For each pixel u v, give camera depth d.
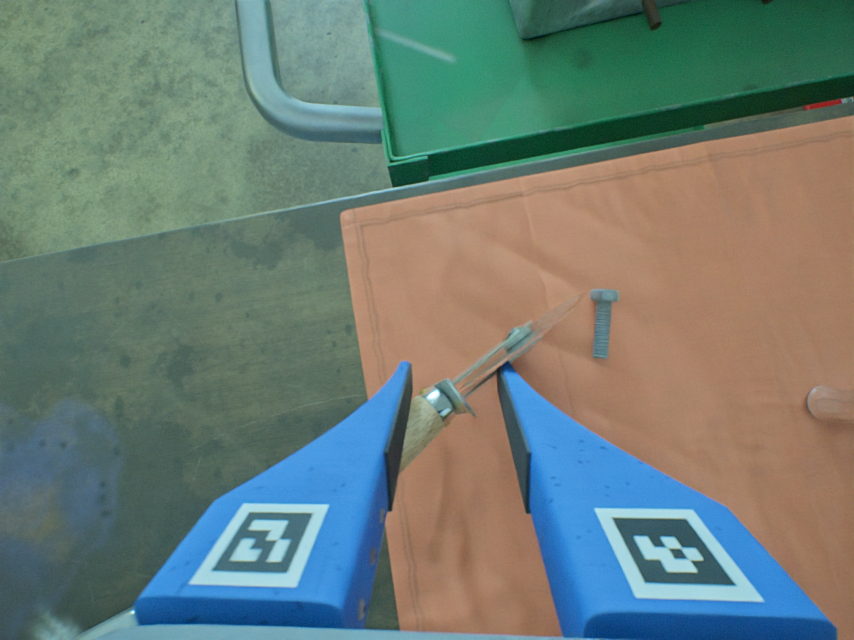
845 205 0.215
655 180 0.223
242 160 1.202
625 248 0.218
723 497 0.198
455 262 0.222
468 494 0.205
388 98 0.327
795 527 0.195
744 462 0.200
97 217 1.201
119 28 1.290
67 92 1.267
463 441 0.208
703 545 0.068
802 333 0.207
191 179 1.202
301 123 0.275
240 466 0.213
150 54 1.271
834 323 0.207
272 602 0.062
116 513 0.213
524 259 0.220
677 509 0.076
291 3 1.270
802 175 0.219
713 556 0.066
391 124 0.323
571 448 0.097
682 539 0.069
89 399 0.223
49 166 1.233
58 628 0.207
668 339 0.210
